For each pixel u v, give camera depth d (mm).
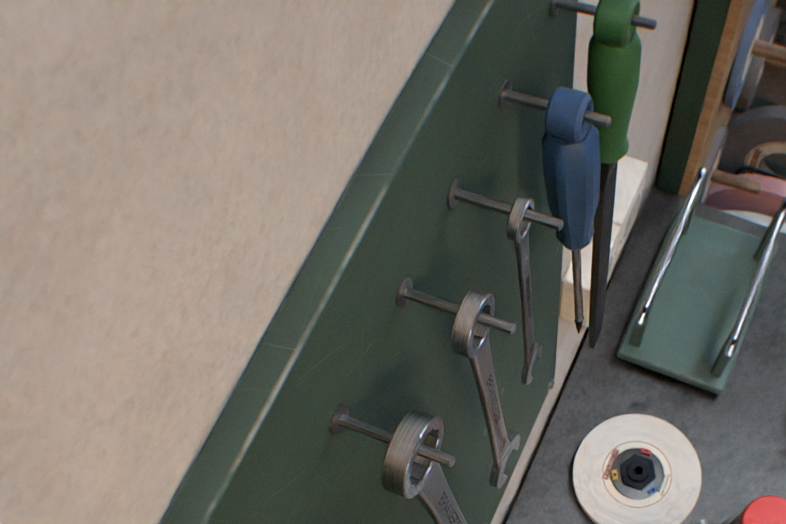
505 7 334
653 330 1144
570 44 453
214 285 239
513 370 668
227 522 271
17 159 153
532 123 442
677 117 1153
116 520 236
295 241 275
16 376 176
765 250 1061
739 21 959
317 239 290
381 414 383
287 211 263
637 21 382
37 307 174
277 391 271
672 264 1174
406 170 303
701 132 1161
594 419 1138
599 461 1095
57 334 184
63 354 188
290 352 274
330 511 366
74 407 199
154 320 218
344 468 362
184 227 215
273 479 294
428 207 339
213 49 196
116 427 219
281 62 226
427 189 330
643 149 1045
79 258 181
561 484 1110
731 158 1953
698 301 1156
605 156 471
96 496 222
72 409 199
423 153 312
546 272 644
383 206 295
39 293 173
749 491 1105
